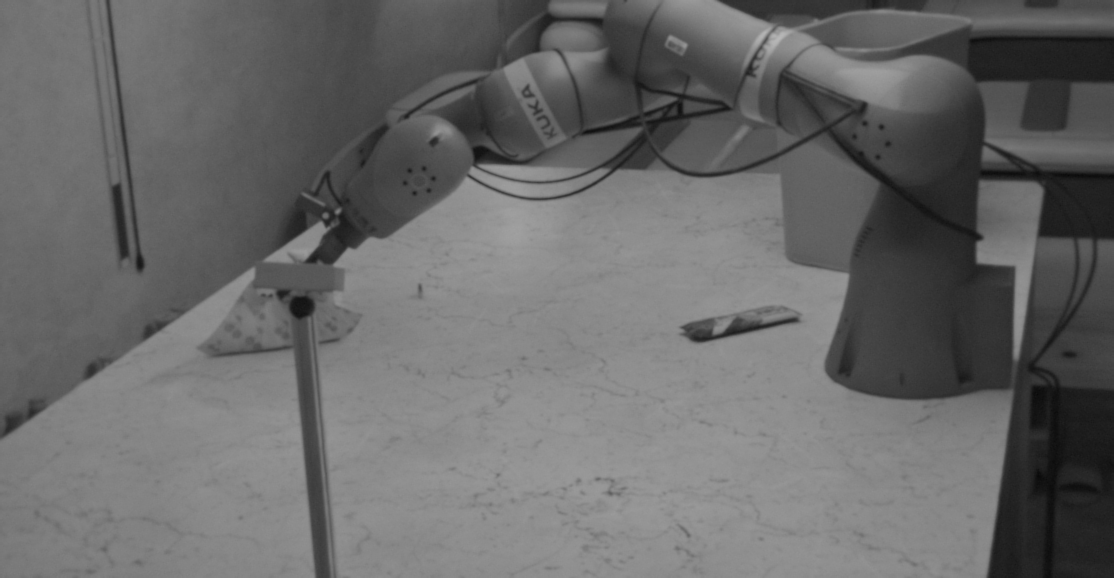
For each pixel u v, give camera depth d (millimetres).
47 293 3474
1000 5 5569
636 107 2665
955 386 2433
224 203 4166
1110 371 3902
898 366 2435
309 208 2673
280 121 4432
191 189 4010
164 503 2216
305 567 2033
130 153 3750
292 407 2504
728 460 2266
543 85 2596
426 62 5376
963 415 2372
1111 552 3829
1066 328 3900
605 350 2668
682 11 2527
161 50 3854
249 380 2613
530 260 3115
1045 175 2525
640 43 2557
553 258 3121
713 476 2222
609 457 2291
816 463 2246
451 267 3096
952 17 3075
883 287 2437
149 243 3842
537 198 2767
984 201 3345
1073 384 3933
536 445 2338
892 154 2329
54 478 2304
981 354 2449
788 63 2456
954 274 2425
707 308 2831
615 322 2786
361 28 4891
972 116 2379
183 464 2329
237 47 4193
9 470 2335
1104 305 3890
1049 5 5497
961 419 2360
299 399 1872
